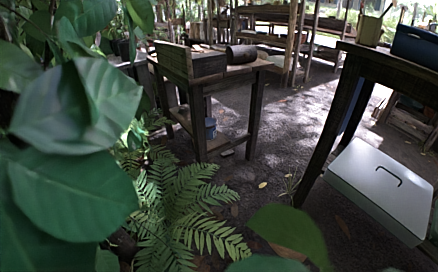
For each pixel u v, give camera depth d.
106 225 0.136
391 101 1.281
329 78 2.505
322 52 2.917
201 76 0.595
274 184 0.969
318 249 0.132
